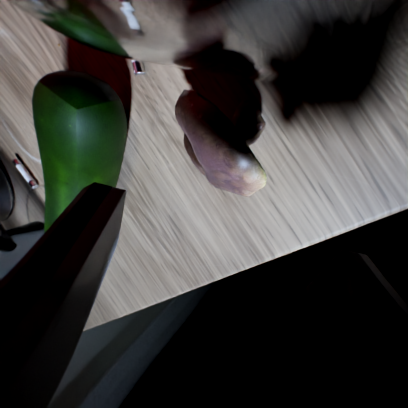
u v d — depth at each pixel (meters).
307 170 0.126
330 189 0.123
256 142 0.133
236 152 0.093
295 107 0.119
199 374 1.757
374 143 0.109
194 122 0.096
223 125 0.091
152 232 0.195
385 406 0.050
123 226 0.209
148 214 0.190
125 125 0.145
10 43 0.200
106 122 0.128
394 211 0.114
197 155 0.106
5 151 0.260
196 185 0.161
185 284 0.195
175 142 0.158
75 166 0.139
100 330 0.449
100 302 0.268
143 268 0.214
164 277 0.205
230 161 0.096
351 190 0.119
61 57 0.181
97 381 0.412
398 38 0.096
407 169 0.106
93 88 0.122
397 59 0.098
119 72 0.161
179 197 0.170
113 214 0.053
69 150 0.130
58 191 0.157
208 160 0.102
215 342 1.566
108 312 0.267
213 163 0.101
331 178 0.121
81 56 0.172
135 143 0.174
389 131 0.105
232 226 0.157
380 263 0.963
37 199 0.262
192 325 1.620
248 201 0.146
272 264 1.192
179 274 0.195
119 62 0.158
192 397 1.890
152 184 0.178
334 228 0.128
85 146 0.130
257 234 0.151
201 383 1.780
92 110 0.121
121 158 0.162
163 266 0.201
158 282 0.211
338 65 0.106
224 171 0.101
